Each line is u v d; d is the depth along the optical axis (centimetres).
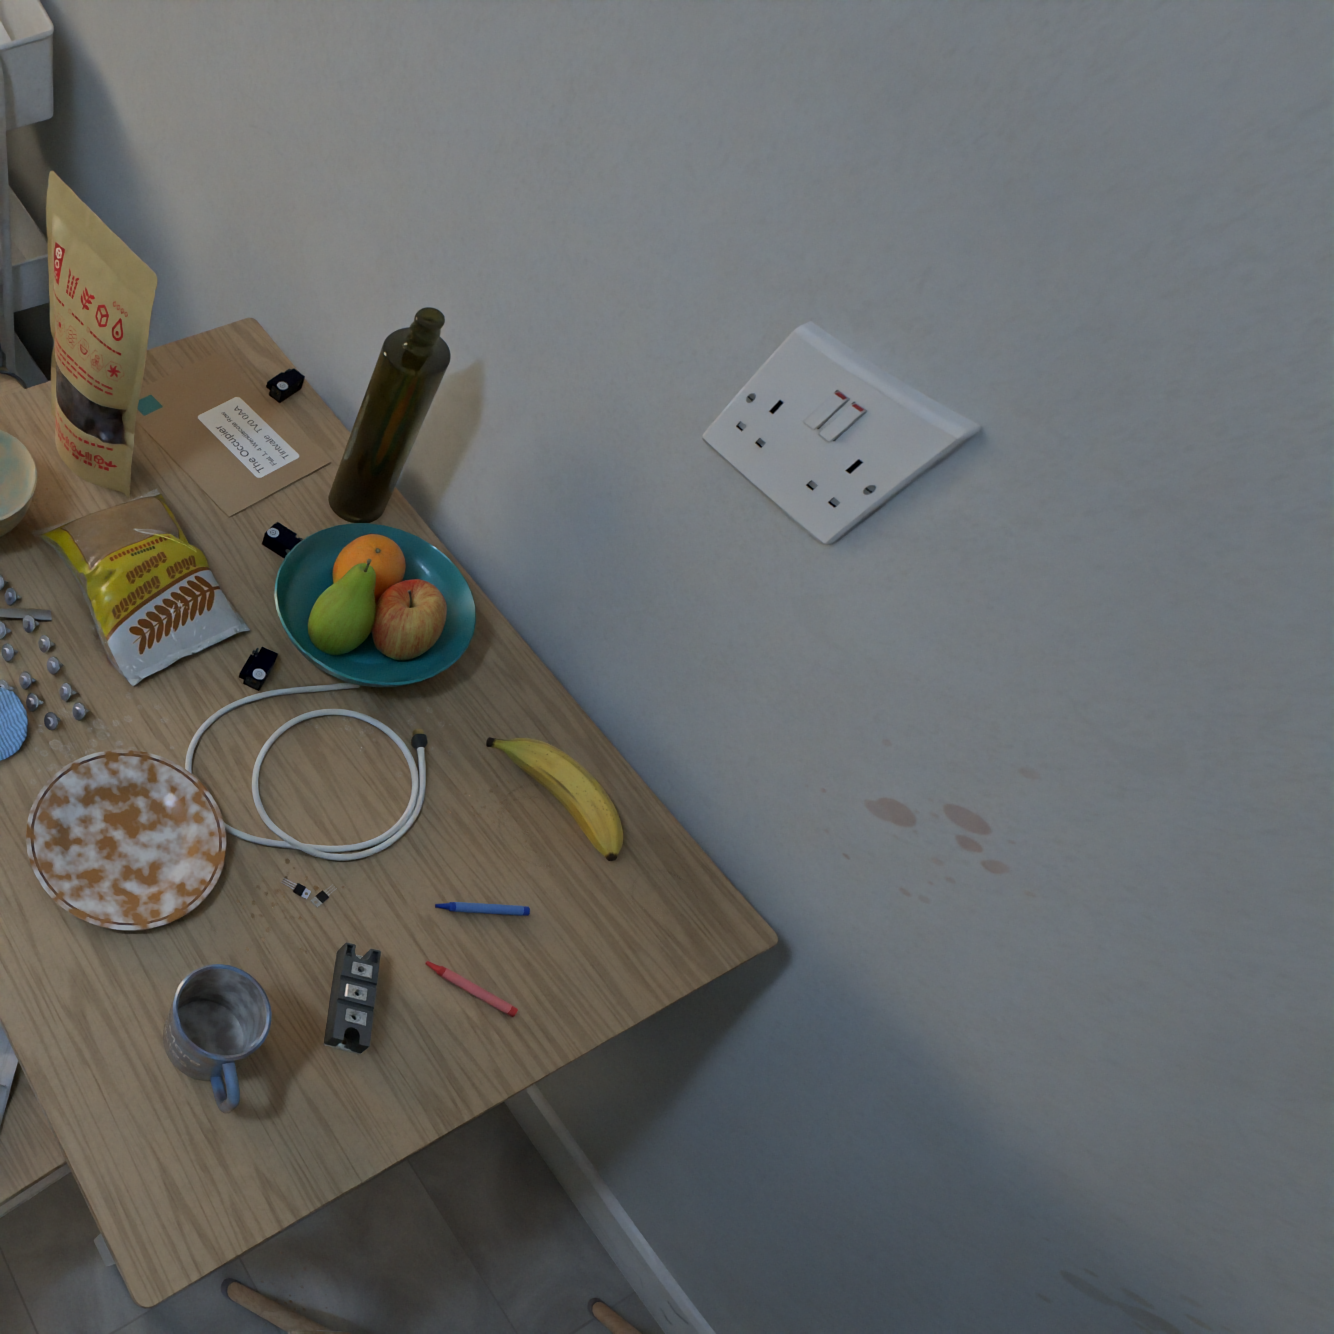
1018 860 79.3
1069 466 69.9
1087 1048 82.9
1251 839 72.2
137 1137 79.9
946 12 70.5
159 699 98.7
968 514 73.3
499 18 90.3
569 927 90.2
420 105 98.5
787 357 77.2
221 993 82.0
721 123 78.4
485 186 94.6
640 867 93.3
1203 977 76.8
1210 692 70.2
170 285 149.9
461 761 97.4
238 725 97.8
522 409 99.7
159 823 91.9
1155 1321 91.9
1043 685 74.0
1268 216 64.8
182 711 98.2
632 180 83.6
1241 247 65.3
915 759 81.0
